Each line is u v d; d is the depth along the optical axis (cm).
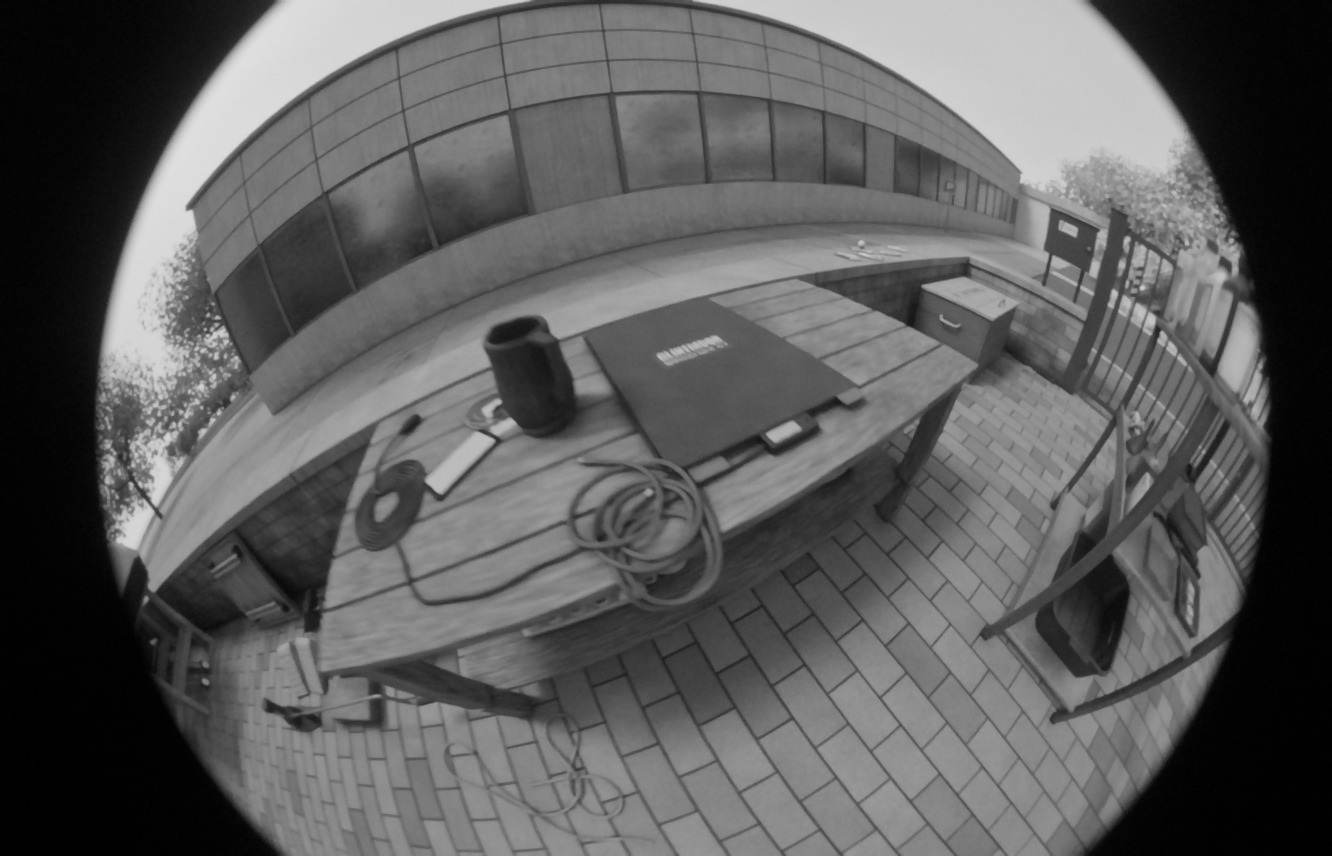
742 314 81.2
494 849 24.8
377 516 41.2
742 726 55.2
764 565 68.7
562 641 58.7
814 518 76.0
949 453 106.3
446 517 40.7
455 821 28.4
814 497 80.6
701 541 35.6
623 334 74.5
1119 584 30.5
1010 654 47.3
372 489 45.7
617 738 54.6
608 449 48.5
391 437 59.1
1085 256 76.8
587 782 45.2
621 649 57.3
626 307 95.9
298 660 45.8
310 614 60.5
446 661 66.9
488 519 40.2
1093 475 75.9
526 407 46.8
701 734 54.8
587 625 61.5
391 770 33.9
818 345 65.8
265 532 54.6
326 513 70.6
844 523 73.5
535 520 39.7
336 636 23.7
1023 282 127.5
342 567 32.8
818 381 52.5
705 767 48.3
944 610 65.0
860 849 23.4
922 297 143.3
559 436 52.1
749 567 68.9
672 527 37.4
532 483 44.7
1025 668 42.1
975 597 64.3
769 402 49.6
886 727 47.0
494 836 28.2
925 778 32.8
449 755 44.5
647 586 68.0
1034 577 53.4
